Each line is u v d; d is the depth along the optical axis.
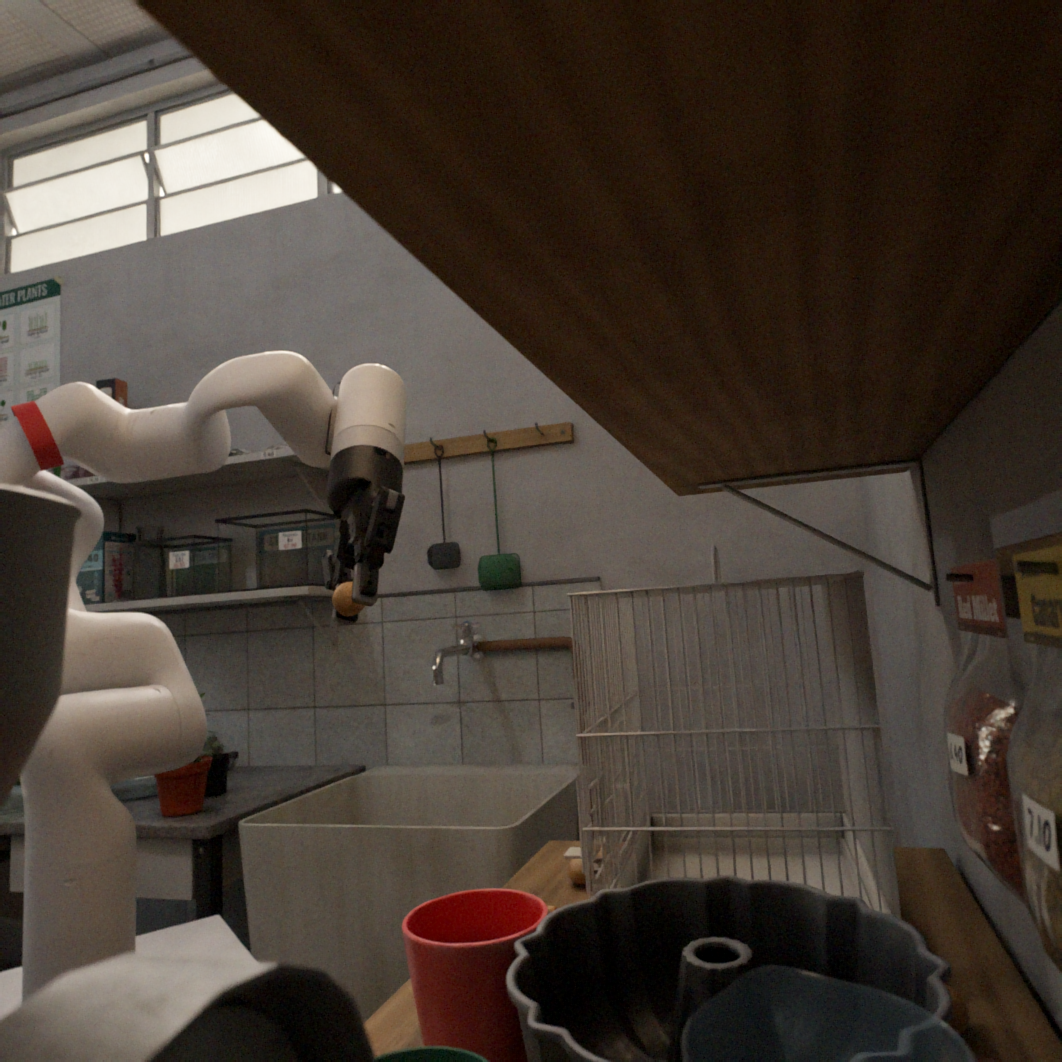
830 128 0.251
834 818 0.602
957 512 0.731
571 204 0.287
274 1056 0.178
